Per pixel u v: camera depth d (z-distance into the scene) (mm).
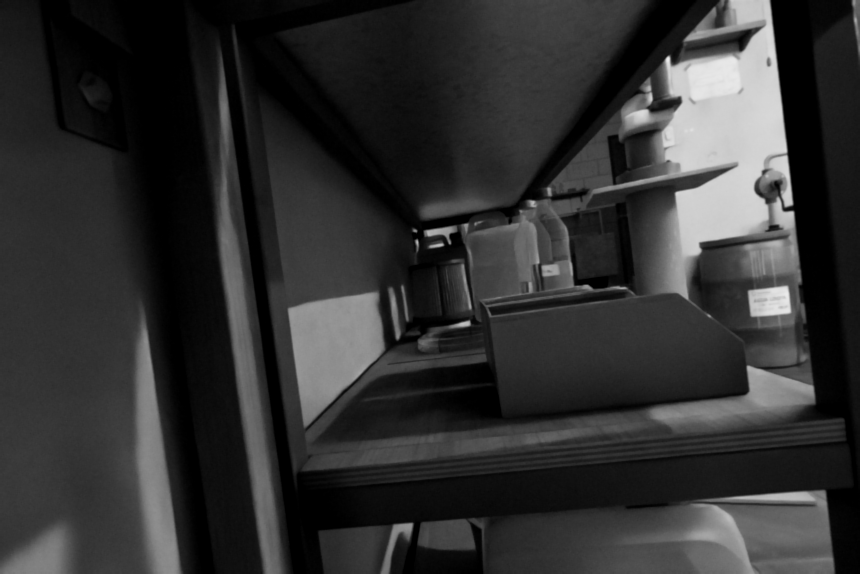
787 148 296
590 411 353
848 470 275
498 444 314
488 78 539
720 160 2394
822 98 268
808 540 881
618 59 540
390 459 316
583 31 461
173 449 260
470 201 1425
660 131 1209
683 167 2418
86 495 200
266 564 255
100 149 234
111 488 214
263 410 274
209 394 253
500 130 747
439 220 1764
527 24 432
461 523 951
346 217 737
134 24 274
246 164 314
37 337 187
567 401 357
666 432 292
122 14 241
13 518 169
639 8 433
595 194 1156
